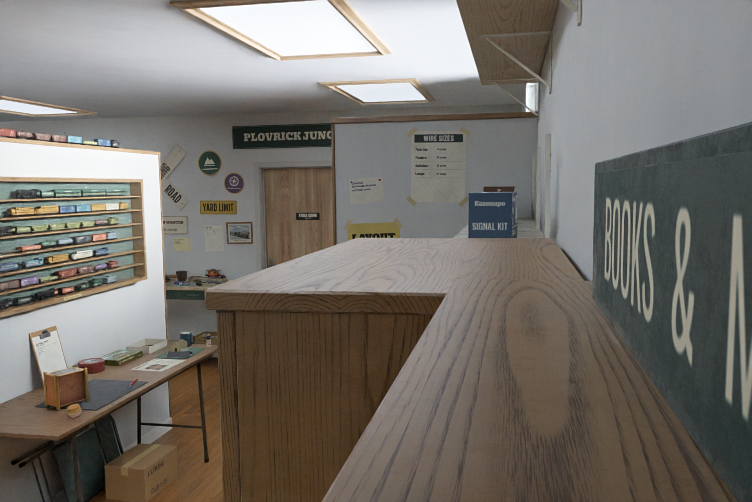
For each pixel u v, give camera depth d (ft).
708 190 0.690
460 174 8.912
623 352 1.147
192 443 16.577
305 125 23.508
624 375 1.009
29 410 11.306
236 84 17.254
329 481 2.351
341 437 2.326
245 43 12.182
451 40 12.354
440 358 1.122
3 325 11.815
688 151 0.775
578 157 3.289
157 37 11.807
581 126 3.157
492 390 0.943
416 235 9.111
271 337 2.339
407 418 0.834
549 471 0.675
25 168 12.320
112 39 11.919
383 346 2.266
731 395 0.614
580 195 3.179
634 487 0.637
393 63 14.589
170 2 9.556
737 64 0.970
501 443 0.749
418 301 2.201
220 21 10.645
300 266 2.981
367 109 23.072
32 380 12.543
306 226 24.267
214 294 2.335
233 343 2.378
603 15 2.416
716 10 1.072
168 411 17.541
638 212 1.071
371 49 13.019
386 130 9.046
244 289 2.323
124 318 15.512
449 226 9.014
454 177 8.931
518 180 8.784
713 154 0.679
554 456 0.712
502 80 8.131
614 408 0.861
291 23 10.879
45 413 11.144
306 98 20.135
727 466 0.628
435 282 2.433
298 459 2.365
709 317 0.683
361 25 10.915
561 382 0.977
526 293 1.782
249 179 24.127
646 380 0.982
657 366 0.924
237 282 2.498
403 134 9.009
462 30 11.569
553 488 0.637
